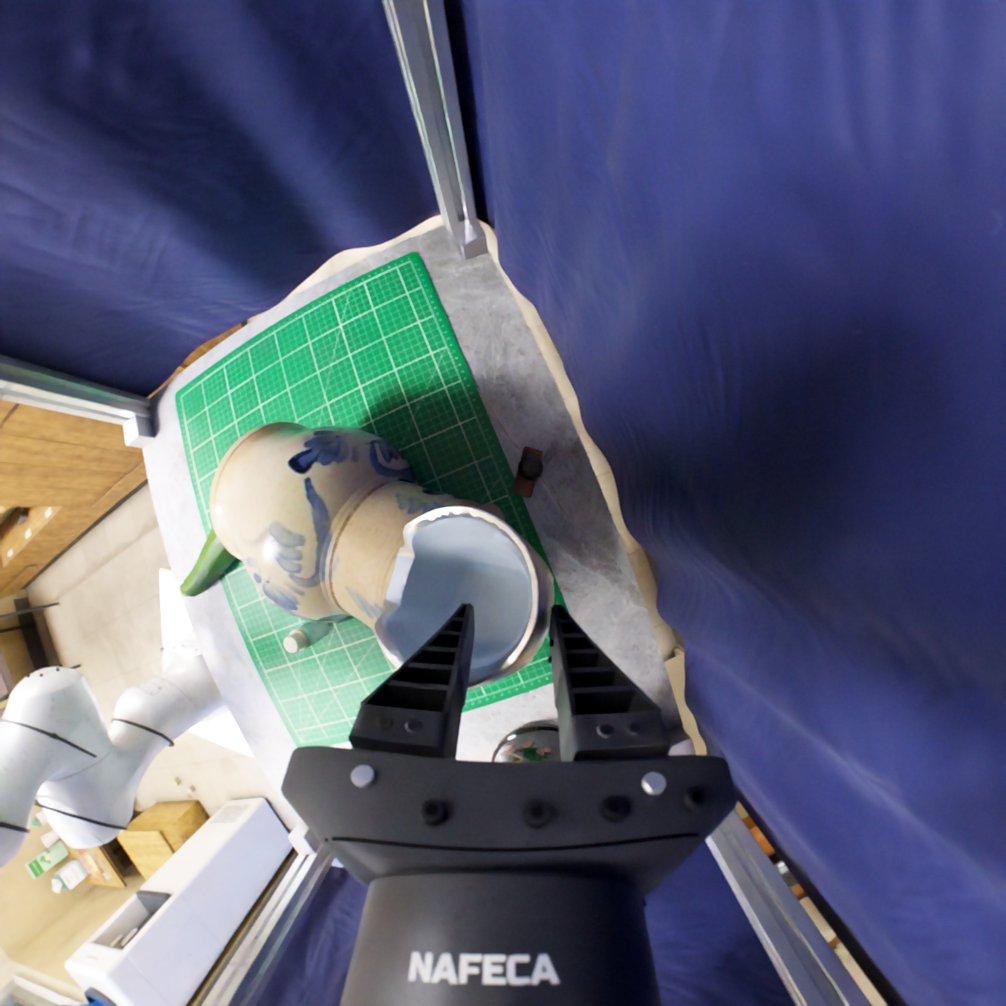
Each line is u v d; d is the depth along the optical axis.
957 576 0.062
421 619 0.193
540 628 0.148
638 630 0.427
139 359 0.386
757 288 0.104
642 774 0.072
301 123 0.225
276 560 0.243
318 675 0.443
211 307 0.389
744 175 0.079
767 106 0.058
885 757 0.099
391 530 0.243
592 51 0.101
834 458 0.105
